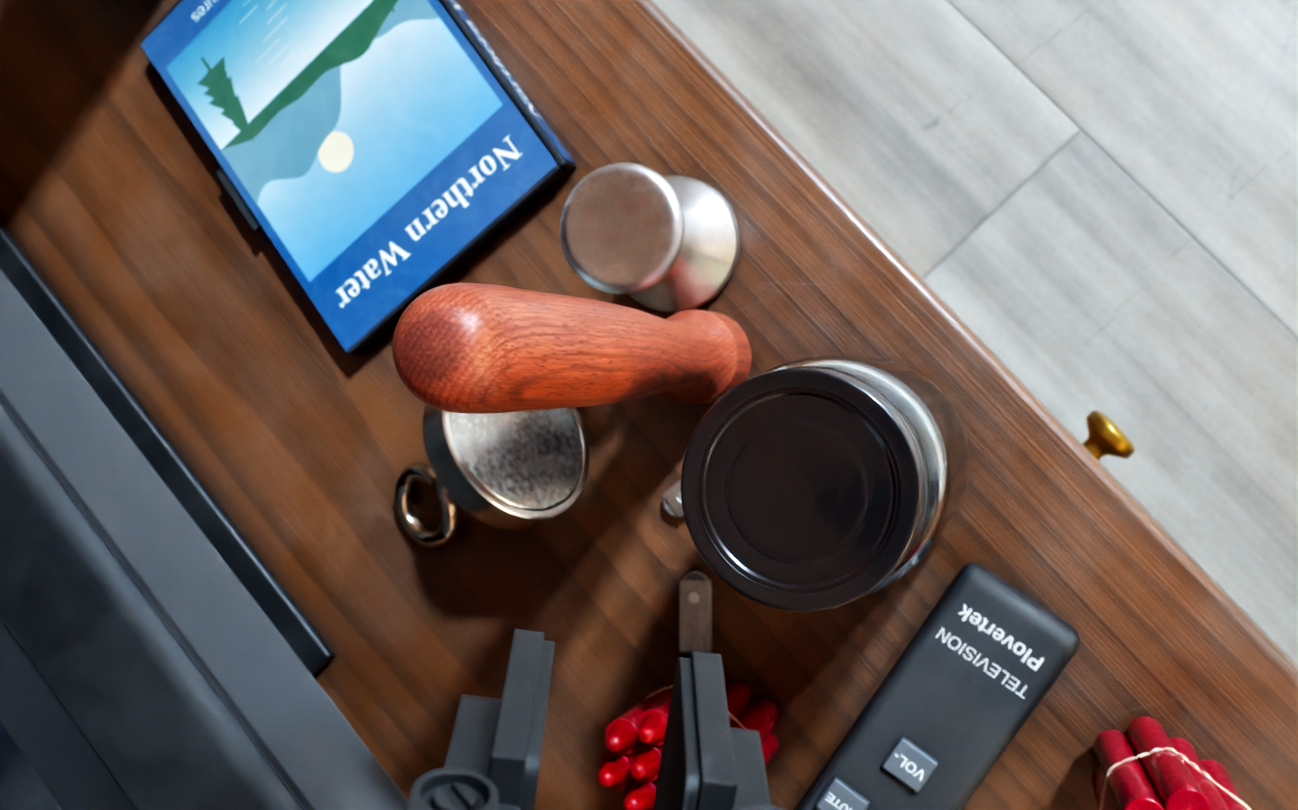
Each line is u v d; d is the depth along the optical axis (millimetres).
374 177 576
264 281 613
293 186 590
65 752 471
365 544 599
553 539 568
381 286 577
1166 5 1041
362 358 597
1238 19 1024
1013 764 507
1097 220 1062
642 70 548
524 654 207
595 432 560
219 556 562
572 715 567
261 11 593
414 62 568
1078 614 497
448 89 563
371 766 534
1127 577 491
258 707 509
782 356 532
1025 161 1079
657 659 554
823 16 1131
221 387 623
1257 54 1020
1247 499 1032
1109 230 1060
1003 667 488
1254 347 1027
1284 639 1026
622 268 476
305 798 491
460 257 565
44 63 652
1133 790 405
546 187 558
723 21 1161
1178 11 1038
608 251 478
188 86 607
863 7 1120
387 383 593
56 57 649
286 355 610
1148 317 1052
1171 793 394
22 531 523
